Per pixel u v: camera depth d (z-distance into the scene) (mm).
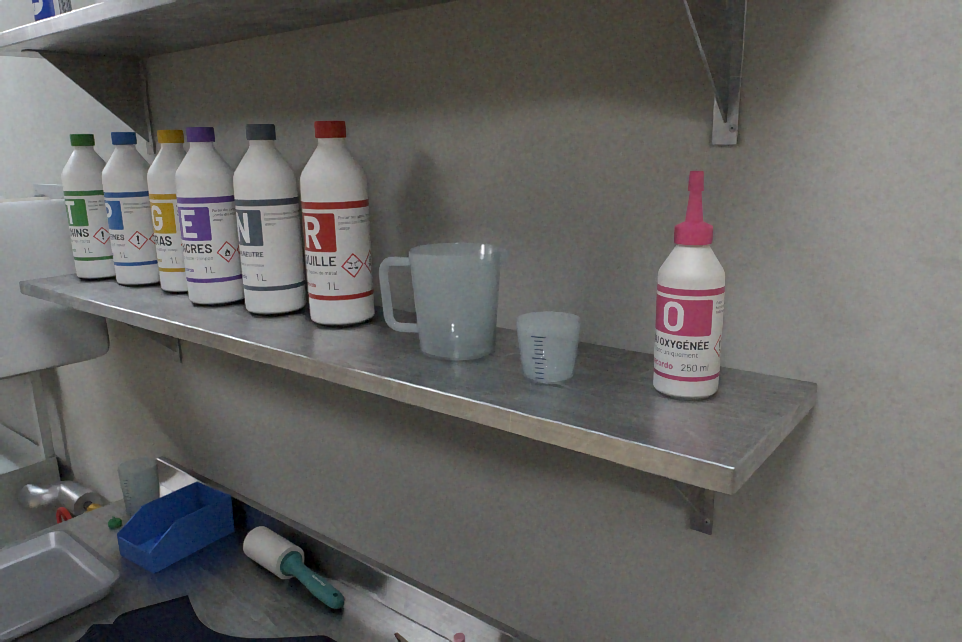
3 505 1780
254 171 909
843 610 681
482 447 936
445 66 847
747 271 673
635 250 741
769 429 549
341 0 796
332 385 1111
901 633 652
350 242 865
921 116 563
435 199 899
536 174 798
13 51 1139
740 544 734
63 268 1373
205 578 1192
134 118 1271
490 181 840
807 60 605
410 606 1072
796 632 716
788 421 583
